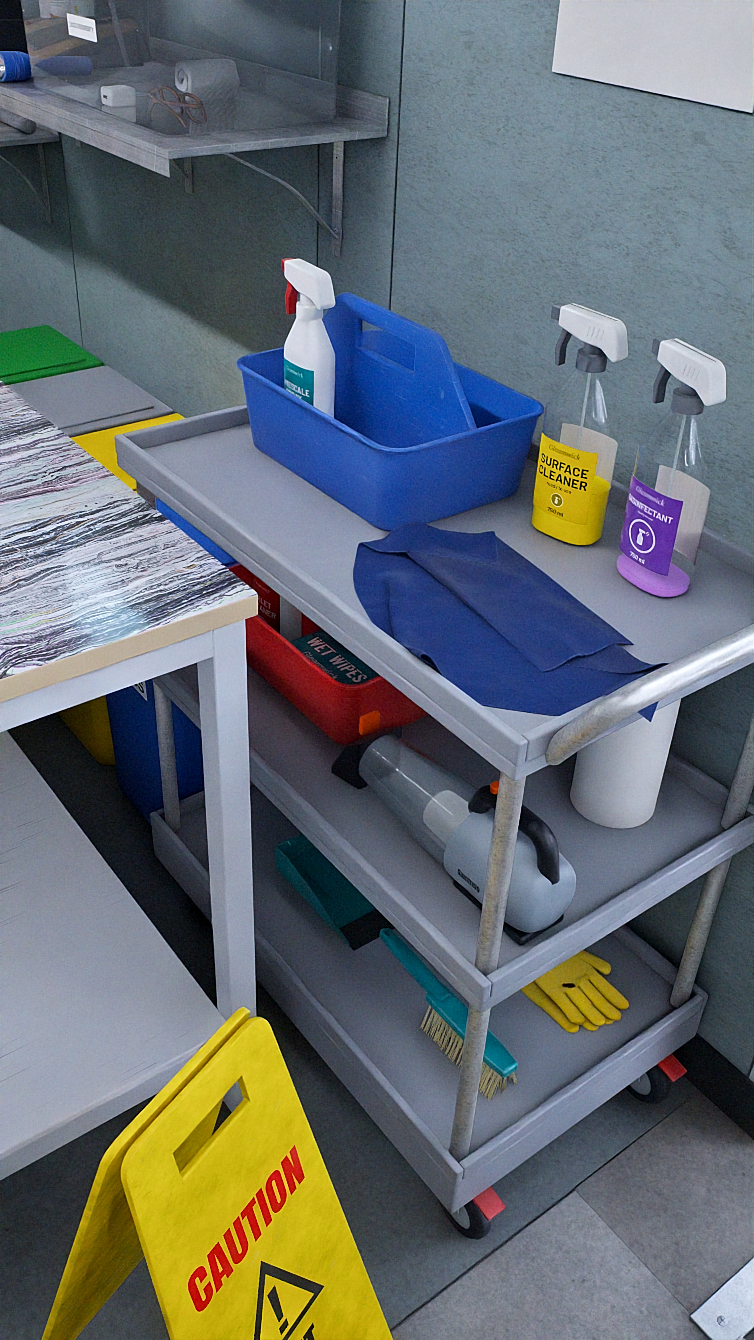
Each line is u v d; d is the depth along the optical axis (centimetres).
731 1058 171.6
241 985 153.7
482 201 156.3
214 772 132.3
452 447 136.5
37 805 192.1
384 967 171.3
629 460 149.9
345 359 153.1
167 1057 152.8
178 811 191.8
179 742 199.2
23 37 191.1
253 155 196.5
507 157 150.0
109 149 160.8
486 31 146.0
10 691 107.3
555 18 136.8
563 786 153.1
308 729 161.0
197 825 194.8
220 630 120.7
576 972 170.0
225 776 132.0
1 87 183.5
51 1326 124.3
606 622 124.8
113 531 129.8
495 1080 152.4
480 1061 133.9
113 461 218.2
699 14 121.1
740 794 143.6
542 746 105.4
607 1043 161.7
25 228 286.7
